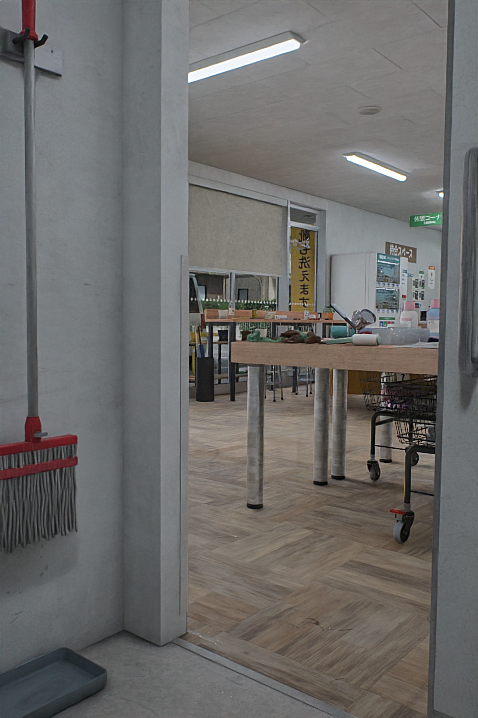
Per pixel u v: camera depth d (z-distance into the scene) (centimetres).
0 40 144.4
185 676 159.3
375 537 263.8
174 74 167.4
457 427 114.7
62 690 151.6
